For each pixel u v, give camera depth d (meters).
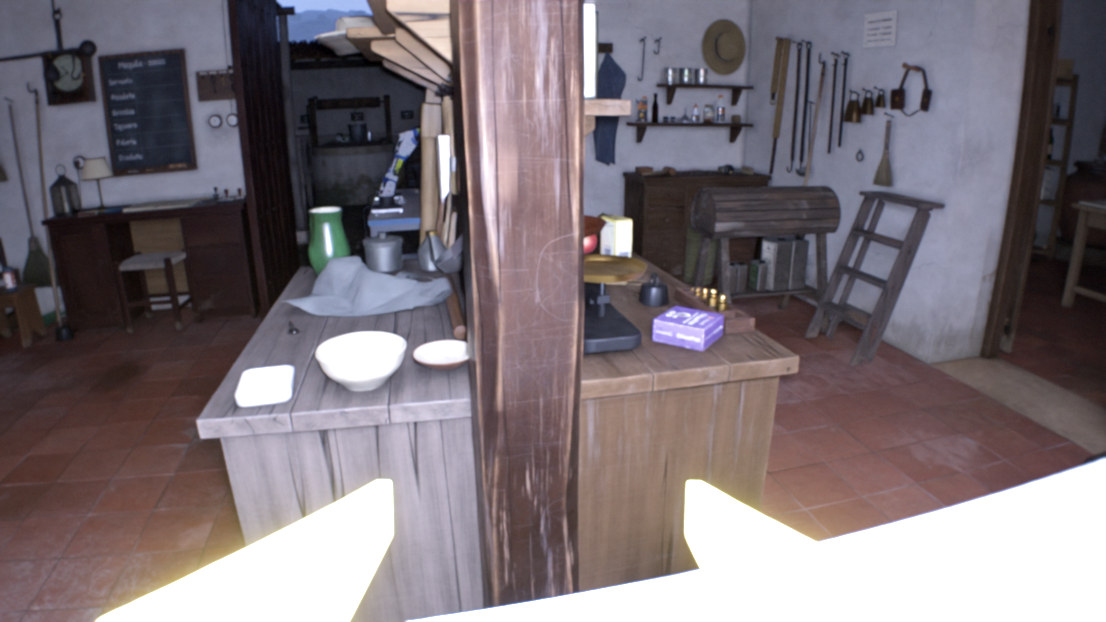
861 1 3.477
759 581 0.110
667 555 1.317
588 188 4.817
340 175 8.780
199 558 1.858
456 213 2.050
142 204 3.880
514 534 0.959
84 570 1.759
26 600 1.605
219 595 0.098
